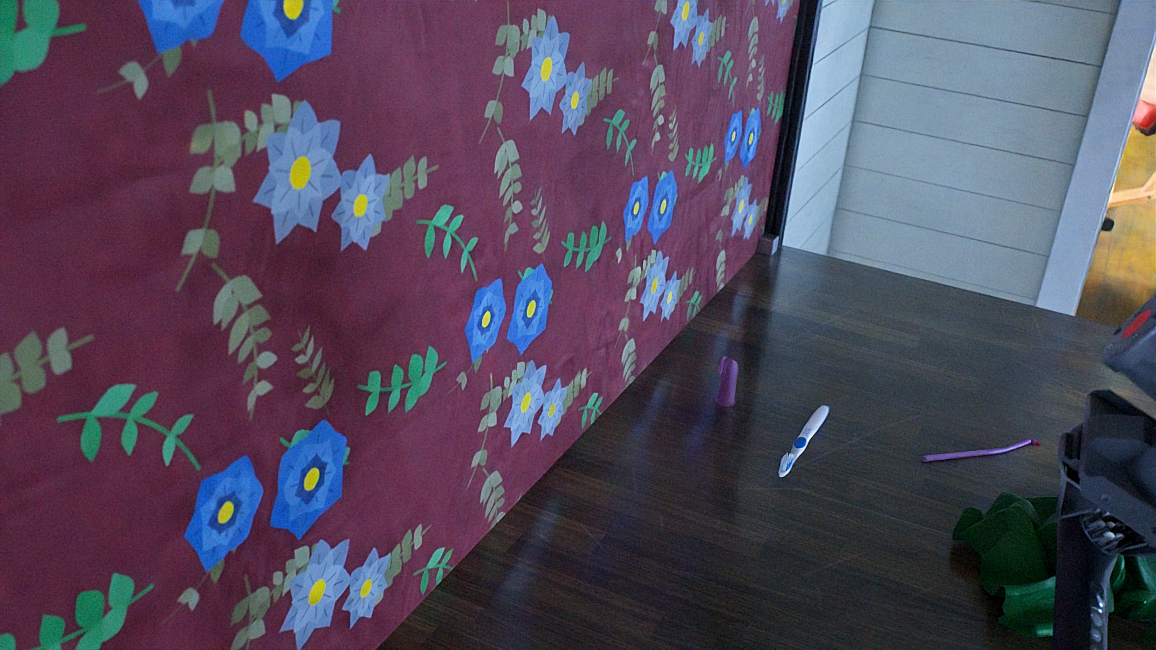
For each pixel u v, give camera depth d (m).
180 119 0.639
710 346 1.617
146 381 0.670
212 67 0.652
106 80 0.584
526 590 1.122
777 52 1.734
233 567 0.799
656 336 1.555
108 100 0.589
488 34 0.927
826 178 2.850
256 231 0.726
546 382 1.238
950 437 1.442
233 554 0.795
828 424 1.448
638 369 1.521
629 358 1.474
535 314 1.163
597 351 1.358
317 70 0.739
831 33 2.493
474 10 0.898
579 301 1.263
